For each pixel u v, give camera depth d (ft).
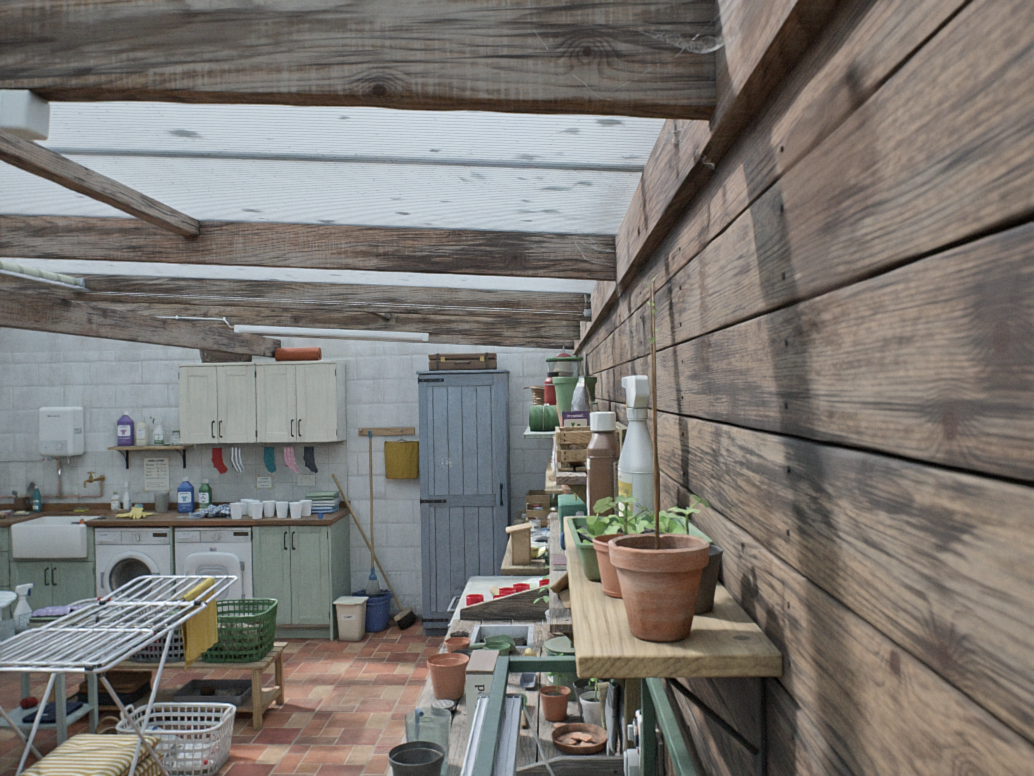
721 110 2.819
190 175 5.937
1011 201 1.240
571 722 7.818
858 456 1.918
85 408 22.882
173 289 12.339
